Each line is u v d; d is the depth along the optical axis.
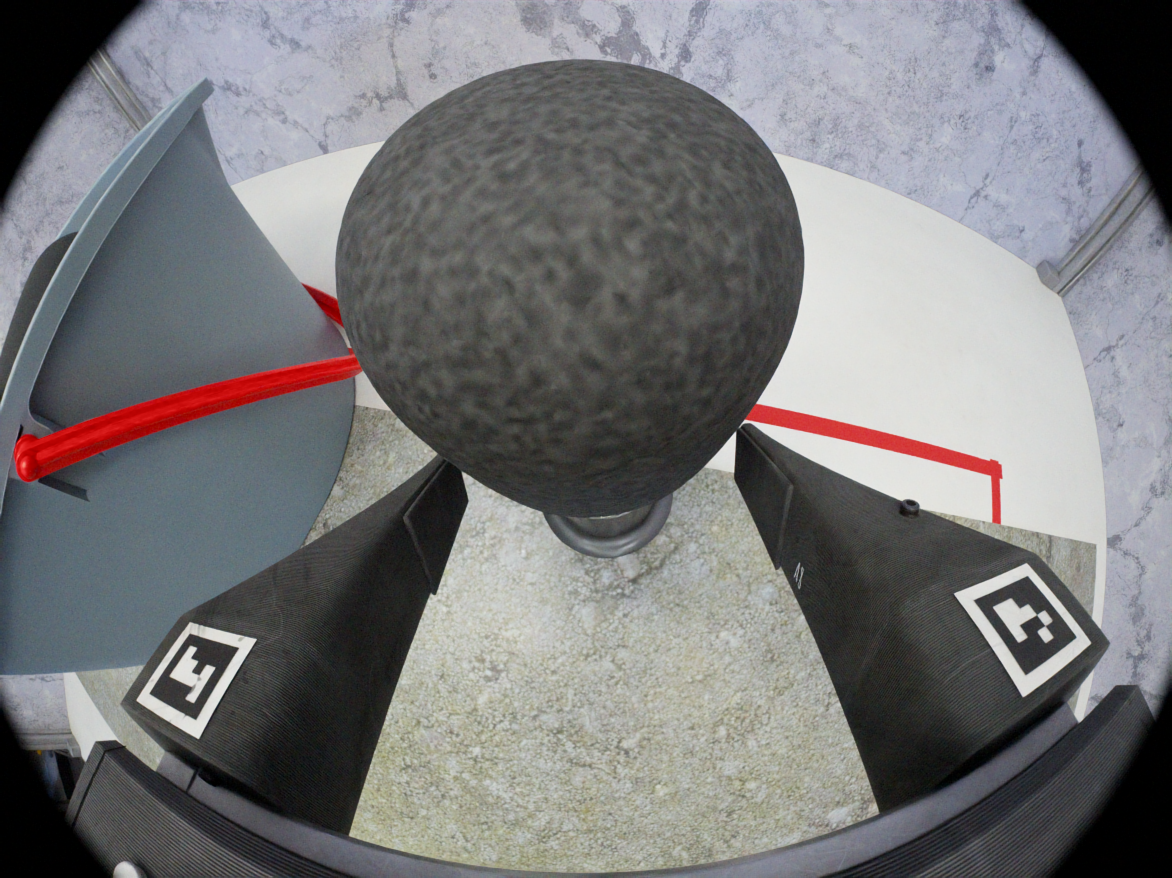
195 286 0.138
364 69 0.325
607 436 0.056
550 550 0.276
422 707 0.251
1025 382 0.276
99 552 0.112
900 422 0.280
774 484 0.081
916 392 0.285
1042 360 0.280
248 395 0.171
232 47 0.226
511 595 0.270
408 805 0.227
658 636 0.255
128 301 0.099
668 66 0.308
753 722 0.231
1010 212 0.274
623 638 0.256
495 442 0.057
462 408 0.053
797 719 0.228
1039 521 0.238
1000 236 0.316
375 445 0.308
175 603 0.174
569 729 0.241
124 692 0.254
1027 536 0.235
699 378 0.052
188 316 0.138
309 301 0.271
